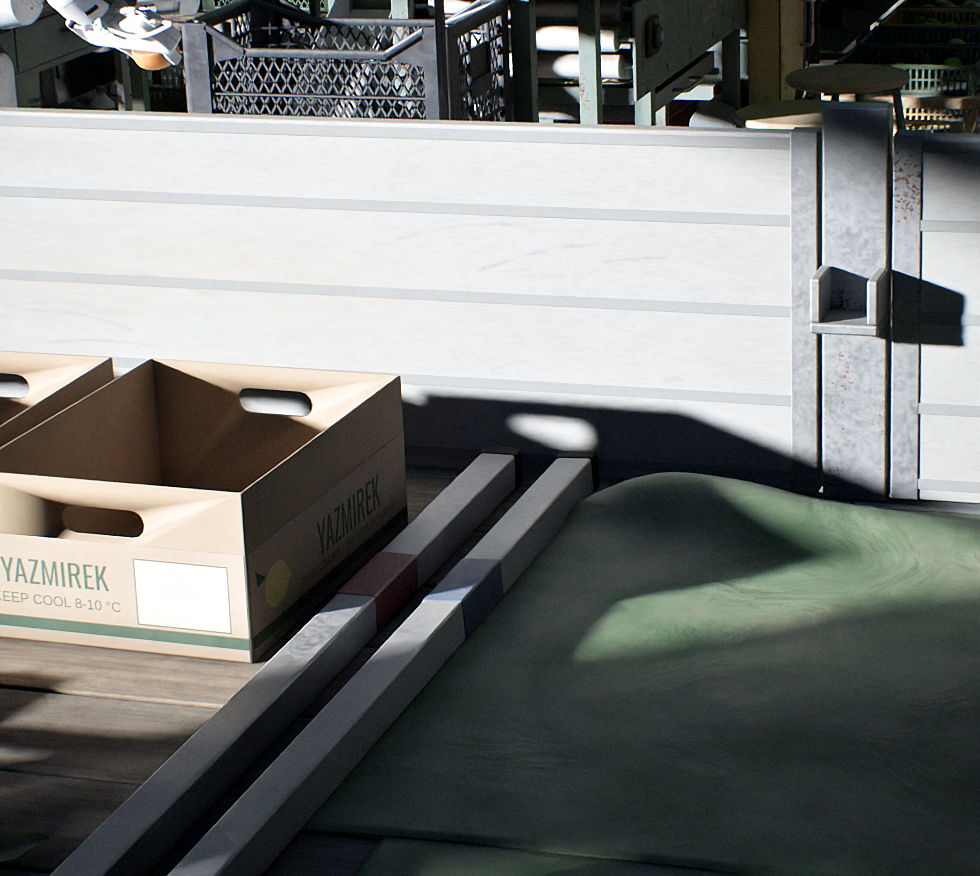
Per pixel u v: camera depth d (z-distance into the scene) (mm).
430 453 3101
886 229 2858
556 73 6201
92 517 2866
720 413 2978
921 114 8326
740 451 2984
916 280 2863
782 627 2595
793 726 2380
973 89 7862
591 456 2992
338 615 2573
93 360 2986
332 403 2908
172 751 2392
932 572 2722
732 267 2924
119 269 3157
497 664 2541
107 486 2569
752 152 2880
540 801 2251
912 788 2251
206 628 2578
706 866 2128
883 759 2308
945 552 2756
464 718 2425
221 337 3142
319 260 3074
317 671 2484
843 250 2878
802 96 6853
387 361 3085
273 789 2209
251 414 2946
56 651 2623
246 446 2960
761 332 2936
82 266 3171
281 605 2622
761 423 2967
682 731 2378
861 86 6716
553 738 2373
